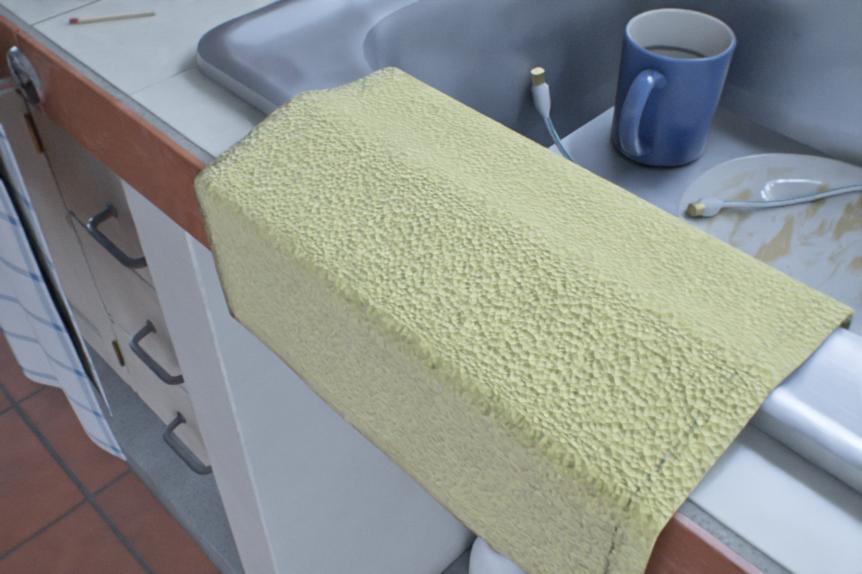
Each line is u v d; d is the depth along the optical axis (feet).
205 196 1.321
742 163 2.122
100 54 1.610
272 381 2.187
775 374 0.968
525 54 2.069
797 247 1.961
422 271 1.140
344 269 1.166
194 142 1.404
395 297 1.123
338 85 1.498
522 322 1.065
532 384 1.012
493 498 1.139
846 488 0.928
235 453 2.327
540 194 1.239
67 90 1.625
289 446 2.395
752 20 2.247
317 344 1.301
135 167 1.565
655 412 0.964
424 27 1.783
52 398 4.775
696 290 1.095
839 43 2.114
